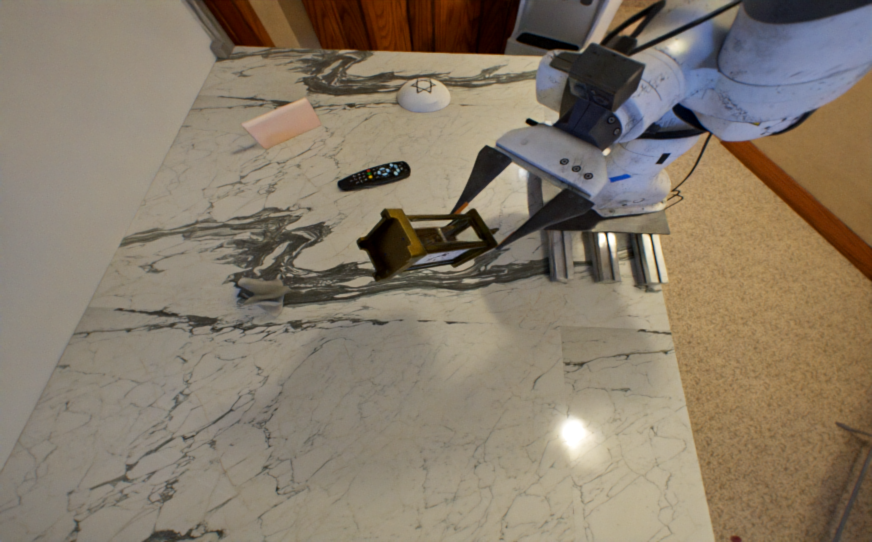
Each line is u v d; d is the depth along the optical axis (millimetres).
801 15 164
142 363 595
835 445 1153
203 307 638
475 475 530
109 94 649
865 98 1185
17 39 510
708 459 1132
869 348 1290
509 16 1244
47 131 555
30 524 500
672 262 1432
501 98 875
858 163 1279
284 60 928
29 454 536
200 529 499
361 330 623
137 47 699
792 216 1532
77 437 547
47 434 548
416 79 846
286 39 1338
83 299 628
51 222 570
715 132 387
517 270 675
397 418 563
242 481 524
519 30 1076
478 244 306
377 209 732
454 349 610
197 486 521
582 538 499
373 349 609
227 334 618
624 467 537
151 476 526
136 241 694
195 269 670
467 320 632
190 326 623
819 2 155
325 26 1327
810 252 1457
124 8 667
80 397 571
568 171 275
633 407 573
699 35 227
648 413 569
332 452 541
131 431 551
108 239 667
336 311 637
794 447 1149
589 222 671
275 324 626
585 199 277
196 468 531
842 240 1427
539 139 281
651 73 232
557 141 277
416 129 828
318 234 705
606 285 664
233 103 858
